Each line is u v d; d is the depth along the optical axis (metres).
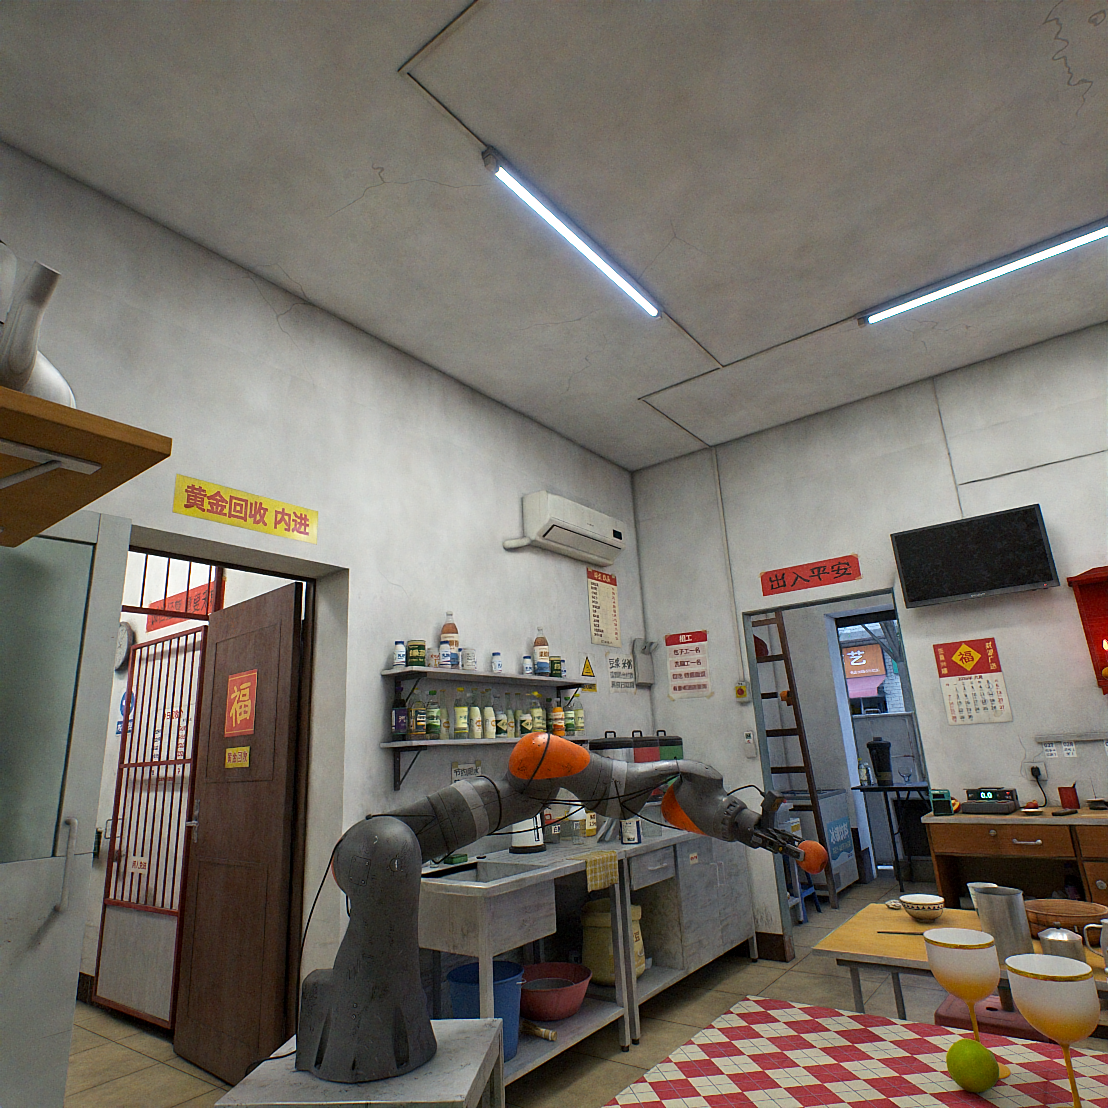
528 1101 2.639
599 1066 2.898
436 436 3.741
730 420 4.658
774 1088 1.116
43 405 0.551
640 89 2.280
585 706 4.313
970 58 2.237
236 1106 1.224
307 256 2.944
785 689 6.899
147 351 2.581
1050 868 3.453
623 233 2.913
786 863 5.163
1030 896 3.433
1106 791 3.392
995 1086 1.084
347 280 3.104
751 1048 1.266
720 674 4.689
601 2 2.008
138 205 2.632
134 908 3.805
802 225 2.925
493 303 3.318
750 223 2.897
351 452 3.253
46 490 0.683
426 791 3.191
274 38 2.057
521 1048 2.694
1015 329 3.777
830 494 4.469
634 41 2.124
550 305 3.356
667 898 3.649
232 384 2.833
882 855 6.824
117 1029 3.630
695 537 4.994
